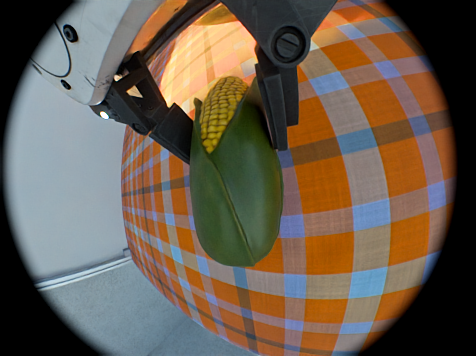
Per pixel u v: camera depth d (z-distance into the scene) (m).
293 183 0.081
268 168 0.050
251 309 0.082
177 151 0.068
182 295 0.144
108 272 0.257
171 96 0.195
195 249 0.129
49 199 0.151
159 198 0.183
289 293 0.068
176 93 0.186
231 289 0.098
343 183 0.062
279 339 0.057
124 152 0.391
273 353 0.053
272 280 0.078
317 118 0.073
